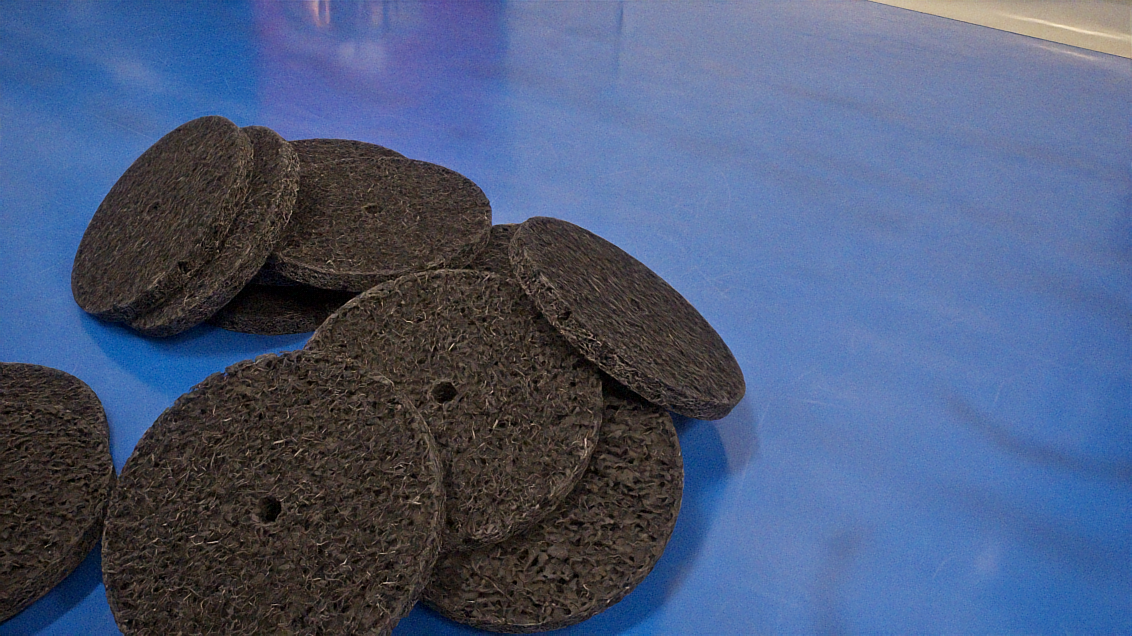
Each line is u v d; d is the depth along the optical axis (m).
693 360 0.494
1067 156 0.880
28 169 0.761
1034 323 0.640
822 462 0.515
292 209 0.557
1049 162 0.867
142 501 0.415
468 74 0.988
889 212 0.768
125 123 0.845
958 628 0.427
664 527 0.421
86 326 0.588
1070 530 0.481
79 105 0.873
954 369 0.592
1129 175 0.851
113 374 0.550
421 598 0.408
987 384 0.581
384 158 0.657
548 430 0.437
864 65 1.070
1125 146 0.907
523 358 0.457
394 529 0.392
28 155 0.782
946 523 0.481
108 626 0.407
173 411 0.431
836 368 0.587
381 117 0.883
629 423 0.451
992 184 0.822
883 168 0.839
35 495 0.435
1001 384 0.581
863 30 1.181
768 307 0.642
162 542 0.406
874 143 0.885
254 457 0.415
